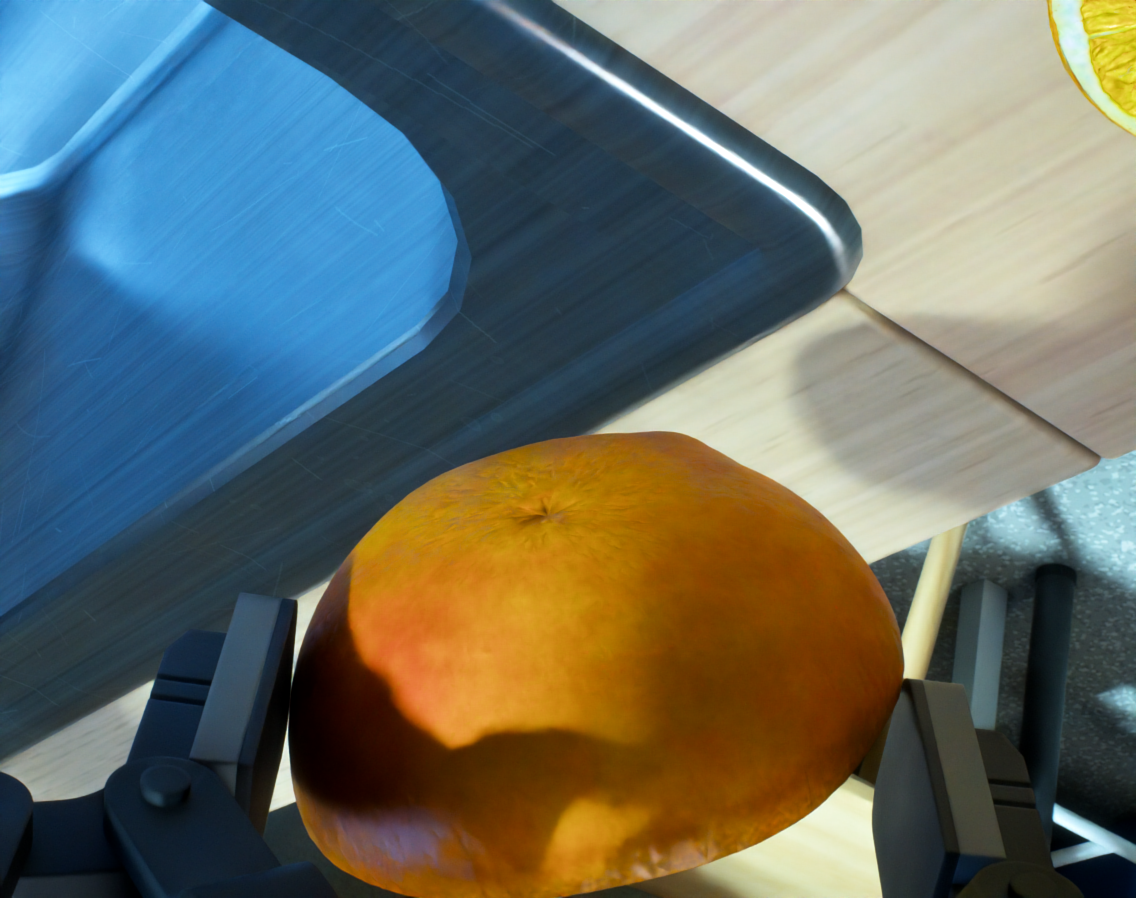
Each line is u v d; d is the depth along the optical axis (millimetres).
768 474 402
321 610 261
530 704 232
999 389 365
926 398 371
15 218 667
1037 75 299
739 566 243
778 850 1777
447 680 236
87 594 500
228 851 206
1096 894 2647
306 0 312
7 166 663
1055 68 297
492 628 238
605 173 332
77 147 645
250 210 490
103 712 567
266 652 241
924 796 237
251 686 234
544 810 231
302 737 251
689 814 232
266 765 239
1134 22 245
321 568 461
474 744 233
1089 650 2325
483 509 258
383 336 395
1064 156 312
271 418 426
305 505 442
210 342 476
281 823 2235
